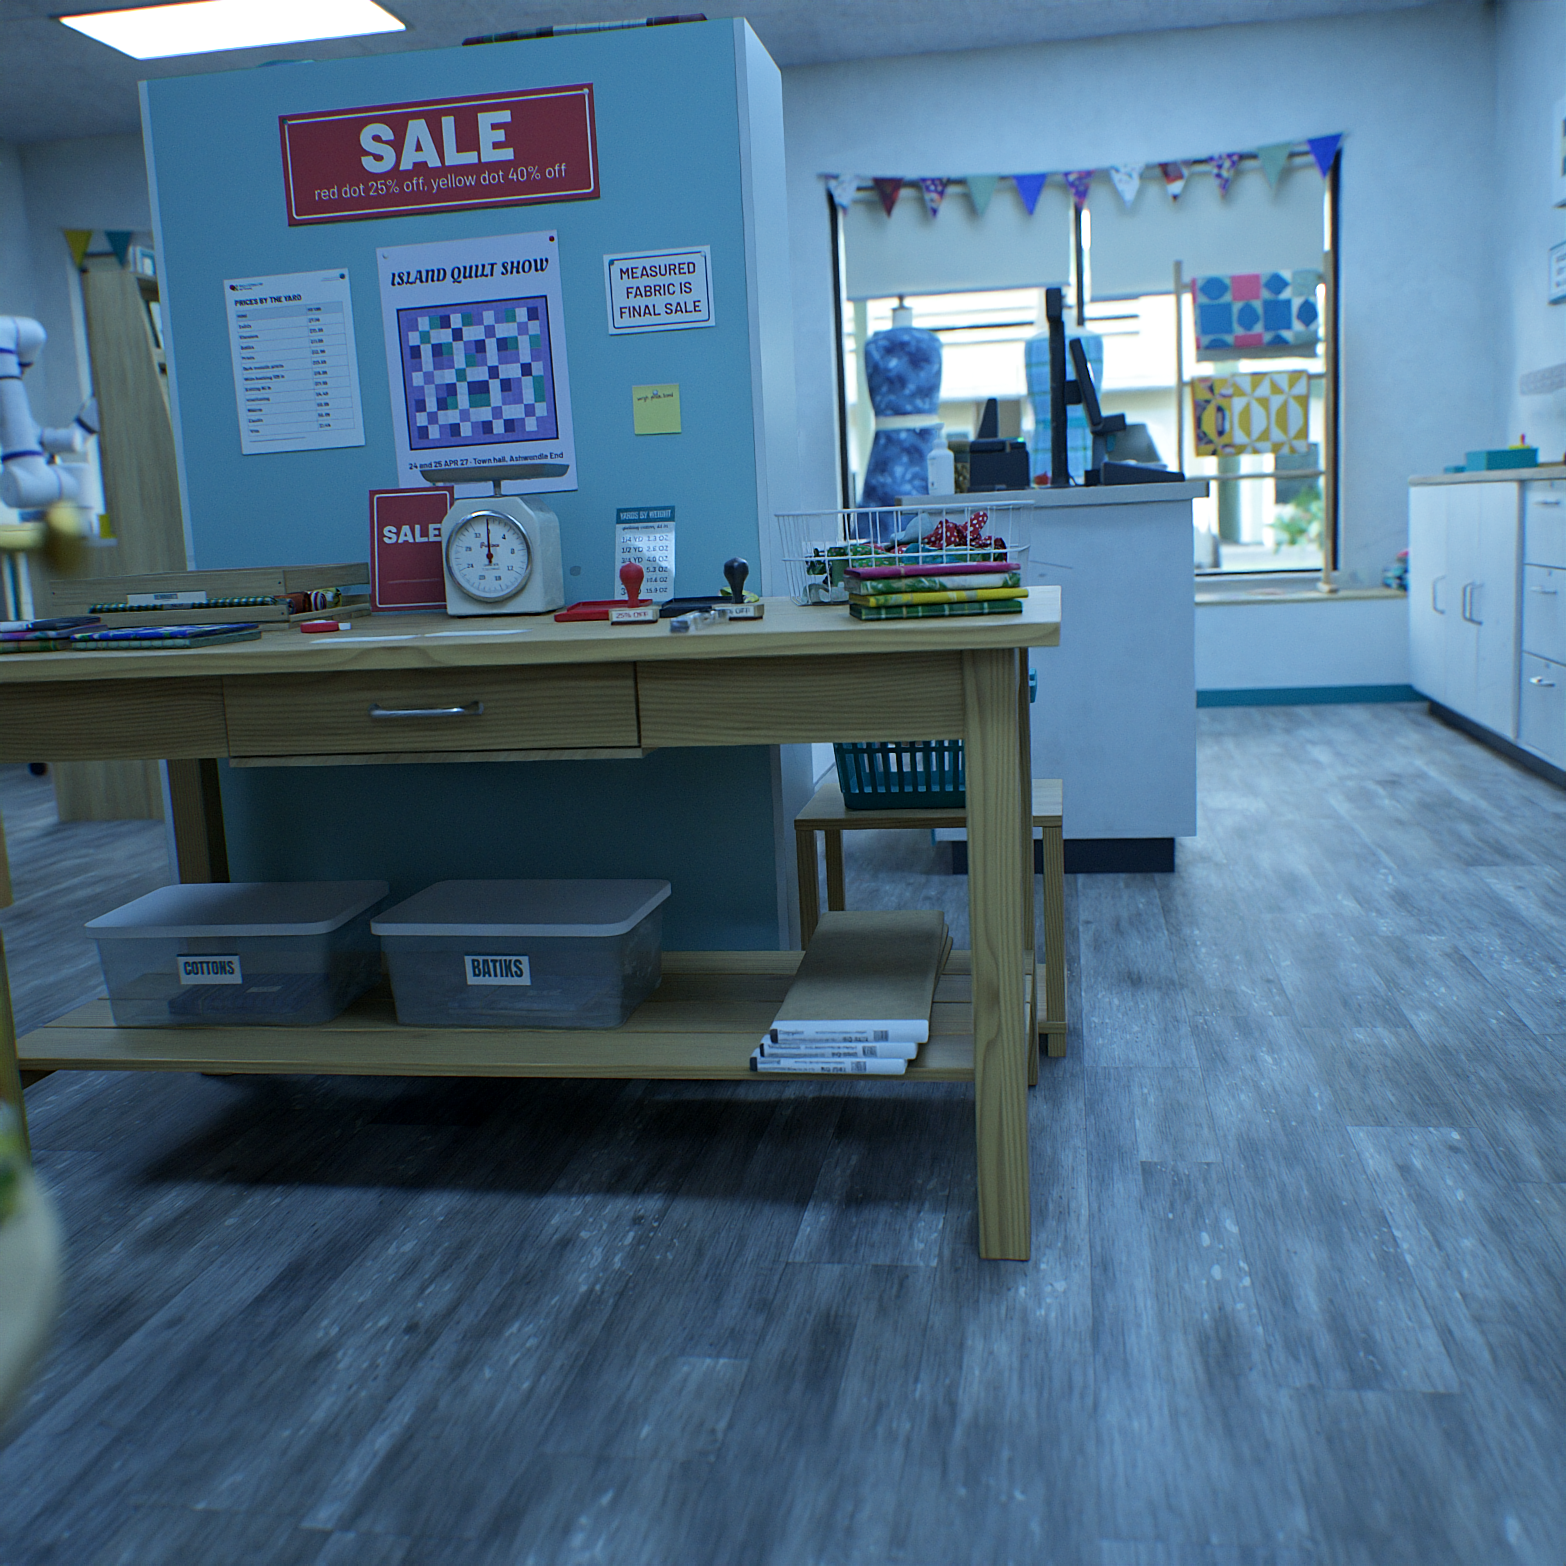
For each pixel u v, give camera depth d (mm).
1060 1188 2142
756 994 2323
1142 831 3879
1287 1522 1422
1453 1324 1743
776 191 2707
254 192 2627
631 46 2491
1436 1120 2305
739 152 2491
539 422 2608
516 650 1872
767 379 2587
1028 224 7177
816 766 4264
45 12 5930
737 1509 1482
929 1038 2093
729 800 2662
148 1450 1623
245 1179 2305
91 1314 1919
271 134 2607
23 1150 2198
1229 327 6786
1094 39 6942
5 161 7732
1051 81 6999
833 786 2949
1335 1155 2202
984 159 7098
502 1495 1521
